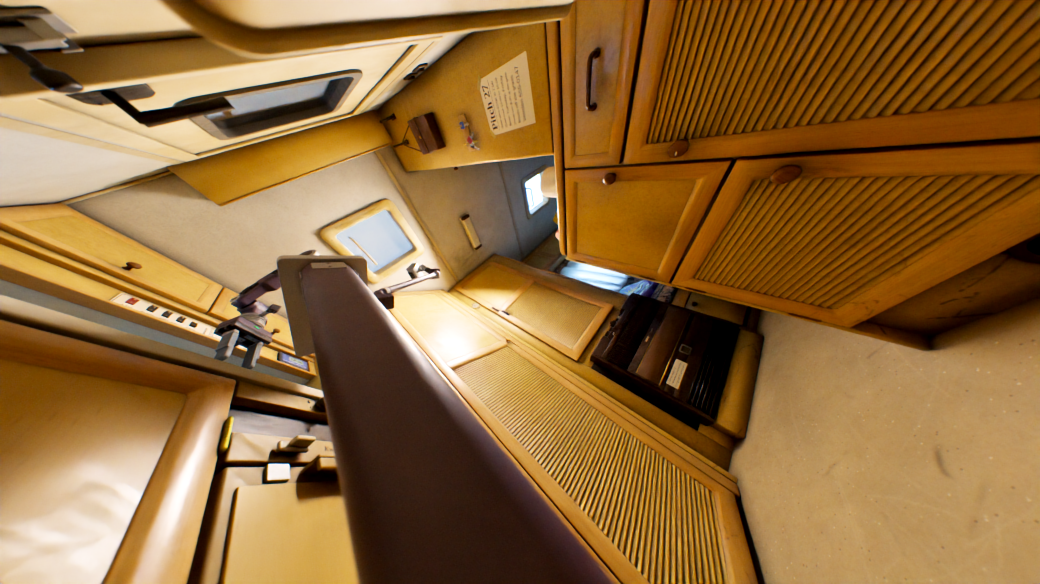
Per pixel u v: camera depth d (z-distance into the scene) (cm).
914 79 24.9
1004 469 26.0
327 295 28.7
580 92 46.6
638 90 40.0
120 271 61.9
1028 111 22.1
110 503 16.4
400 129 102.6
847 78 27.2
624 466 63.0
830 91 28.7
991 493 26.0
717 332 101.0
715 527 52.8
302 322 43.6
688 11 31.4
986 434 28.4
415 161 114.4
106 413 20.0
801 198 36.5
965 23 21.7
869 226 33.9
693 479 63.8
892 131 27.3
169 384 25.4
